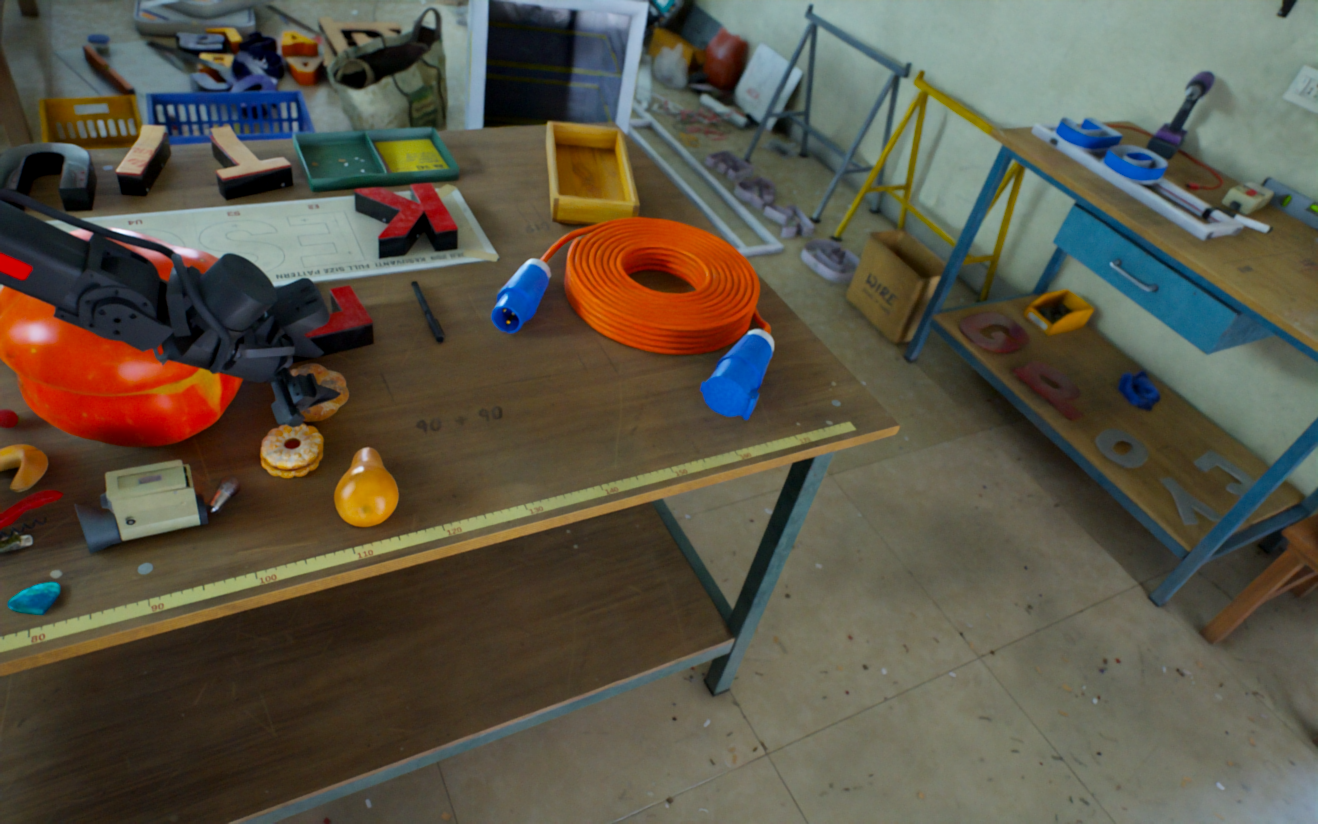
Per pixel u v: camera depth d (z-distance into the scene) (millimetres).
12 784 1220
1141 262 2023
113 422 889
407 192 1485
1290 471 1833
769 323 1381
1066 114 2755
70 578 838
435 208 1385
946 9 3093
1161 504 2157
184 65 3490
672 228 1448
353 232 1364
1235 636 2126
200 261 940
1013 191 2780
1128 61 2546
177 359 792
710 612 1656
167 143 1435
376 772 1330
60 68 3290
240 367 846
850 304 2981
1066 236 2185
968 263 2928
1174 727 1891
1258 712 1962
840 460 2366
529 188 1577
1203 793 1780
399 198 1389
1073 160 2225
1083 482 2474
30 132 2781
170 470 862
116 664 1376
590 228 1404
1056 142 2261
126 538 864
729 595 1957
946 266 2564
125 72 3350
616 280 1301
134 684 1357
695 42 4516
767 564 1473
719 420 1184
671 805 1574
